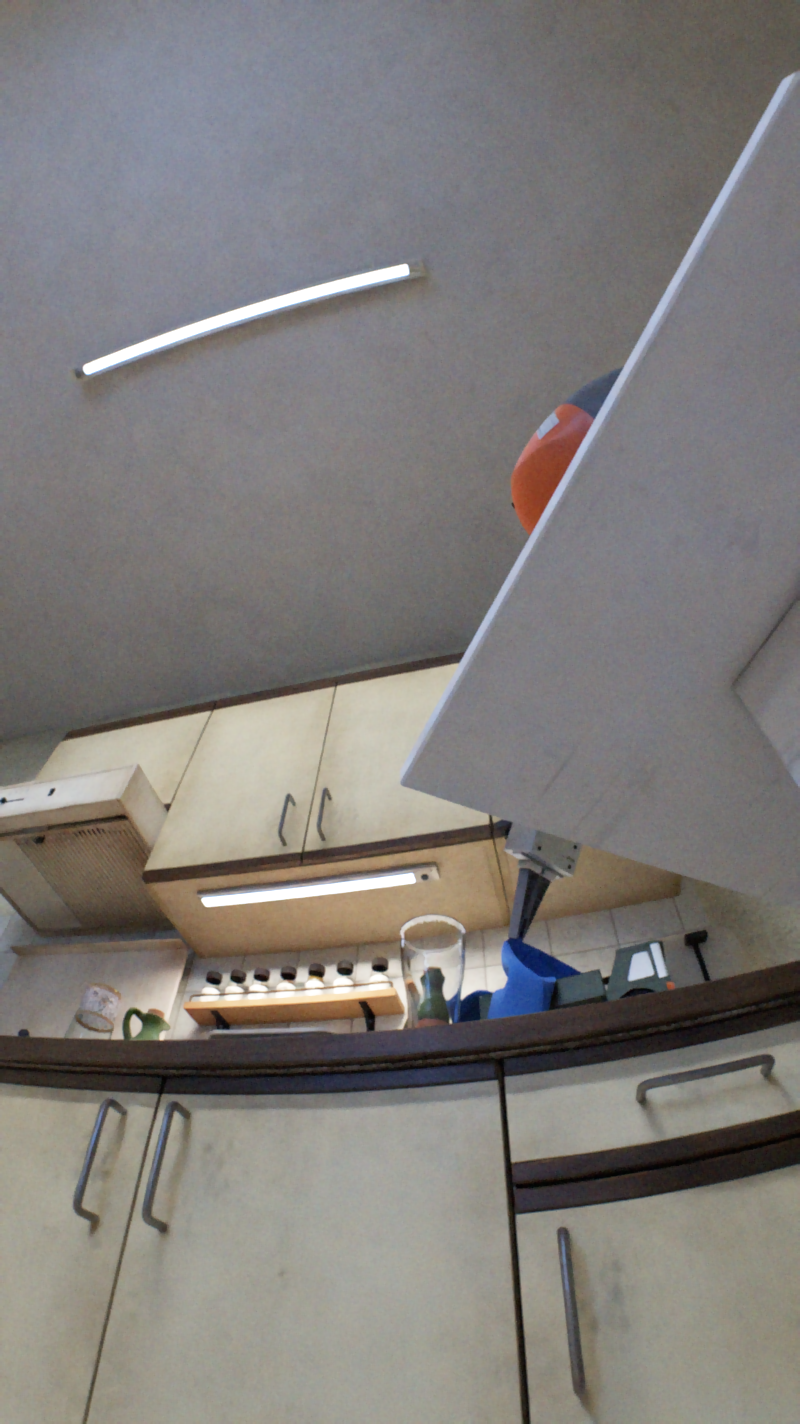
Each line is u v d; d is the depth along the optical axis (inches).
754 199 6.42
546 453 20.65
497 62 54.31
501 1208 19.23
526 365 75.98
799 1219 16.27
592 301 70.98
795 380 7.79
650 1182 18.77
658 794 12.27
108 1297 17.77
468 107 57.53
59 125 55.55
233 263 67.71
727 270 7.00
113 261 66.26
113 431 79.31
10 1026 53.10
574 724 11.26
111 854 56.56
